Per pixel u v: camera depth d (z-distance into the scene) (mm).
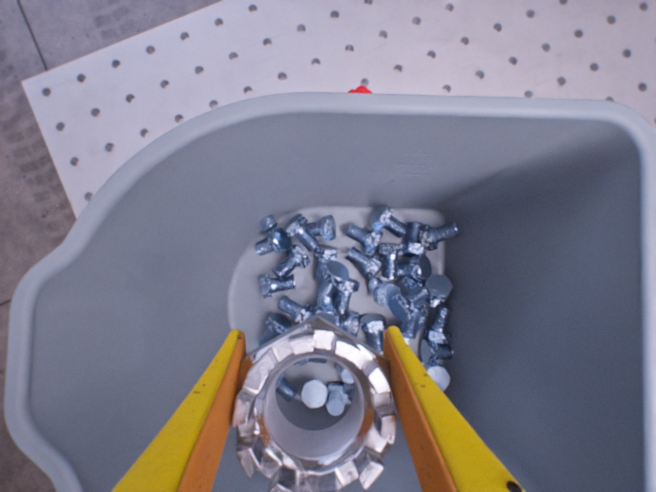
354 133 215
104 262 203
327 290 402
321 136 220
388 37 457
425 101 186
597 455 211
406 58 456
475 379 356
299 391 434
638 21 462
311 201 407
